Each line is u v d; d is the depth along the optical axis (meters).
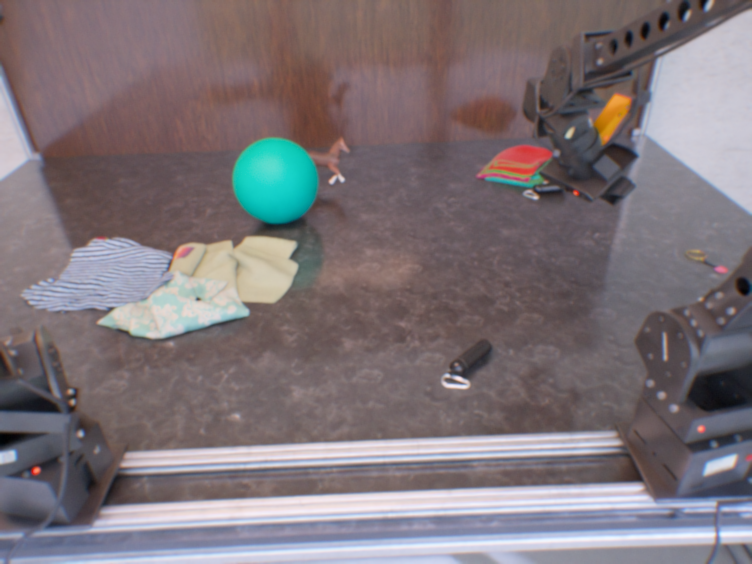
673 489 0.609
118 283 1.035
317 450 0.684
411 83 1.541
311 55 1.495
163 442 0.725
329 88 1.542
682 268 1.027
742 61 1.596
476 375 0.809
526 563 1.430
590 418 0.735
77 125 1.580
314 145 1.628
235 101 1.555
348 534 0.614
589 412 0.743
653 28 0.570
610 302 0.947
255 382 0.812
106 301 0.997
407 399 0.773
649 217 1.198
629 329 0.885
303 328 0.915
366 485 0.660
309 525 0.619
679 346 0.562
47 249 1.167
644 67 1.536
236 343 0.888
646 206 1.241
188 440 0.726
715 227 1.151
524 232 1.161
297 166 1.133
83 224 1.259
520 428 0.724
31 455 0.574
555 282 1.003
